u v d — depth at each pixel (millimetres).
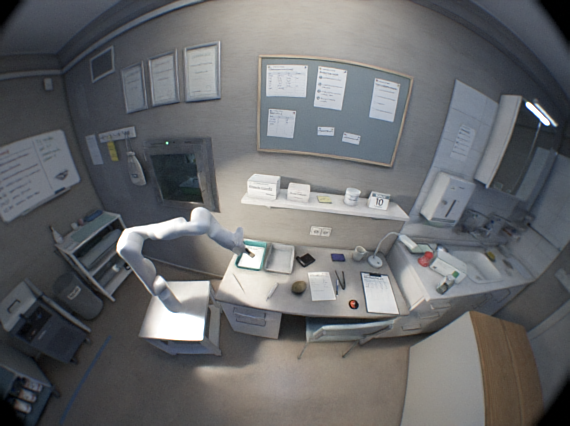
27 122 453
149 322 776
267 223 1207
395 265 1093
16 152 422
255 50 626
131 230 490
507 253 859
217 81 719
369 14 450
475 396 267
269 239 1292
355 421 635
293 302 852
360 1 419
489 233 895
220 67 683
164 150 921
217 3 480
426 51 482
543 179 543
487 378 283
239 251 683
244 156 953
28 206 587
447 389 449
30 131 502
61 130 778
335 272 1028
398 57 541
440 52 460
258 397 813
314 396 824
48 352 402
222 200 1146
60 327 575
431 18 371
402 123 708
